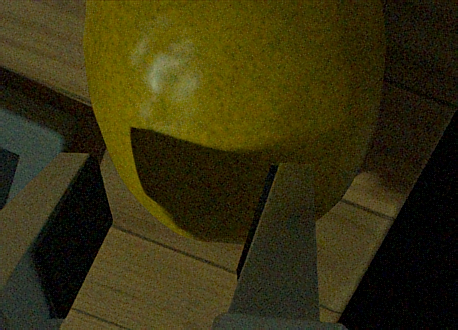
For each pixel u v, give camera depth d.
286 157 0.196
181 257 0.298
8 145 0.266
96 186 0.189
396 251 1.134
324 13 0.186
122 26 0.190
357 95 0.198
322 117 0.195
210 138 0.193
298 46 0.185
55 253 0.172
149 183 0.208
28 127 0.261
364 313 1.035
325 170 0.205
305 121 0.194
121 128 0.202
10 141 0.265
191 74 0.186
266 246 0.156
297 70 0.186
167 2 0.184
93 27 0.201
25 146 0.265
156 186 0.207
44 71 0.268
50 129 0.261
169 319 0.315
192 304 0.309
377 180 0.269
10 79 0.271
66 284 0.179
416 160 0.263
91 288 0.313
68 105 0.273
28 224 0.171
